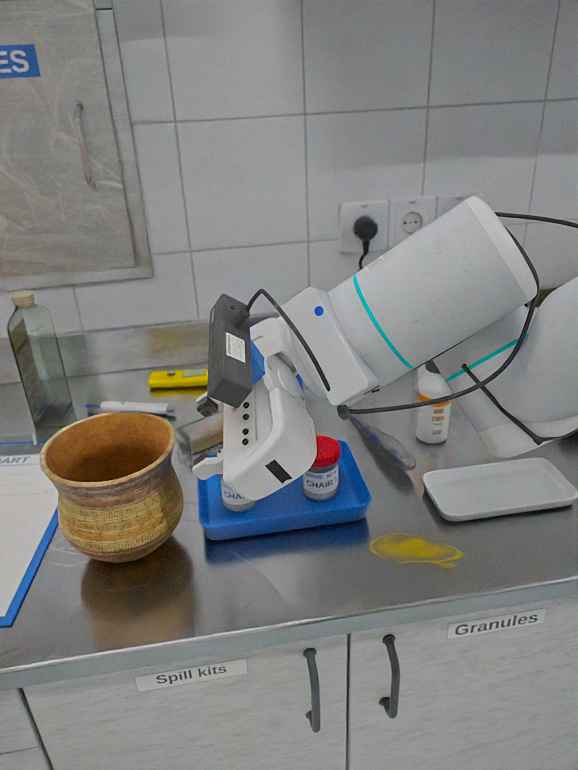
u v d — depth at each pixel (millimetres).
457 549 661
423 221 1039
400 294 478
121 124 895
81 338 1035
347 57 913
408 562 647
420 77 942
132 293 1029
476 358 550
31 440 889
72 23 816
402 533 686
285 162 969
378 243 1045
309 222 1021
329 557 658
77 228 940
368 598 607
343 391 483
